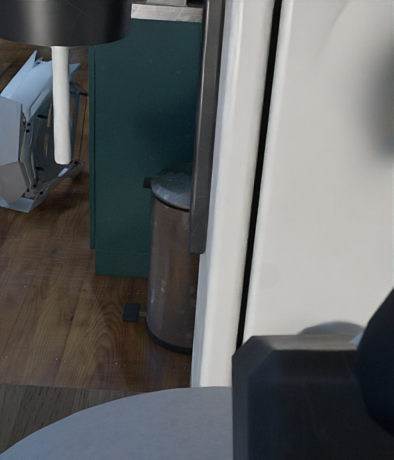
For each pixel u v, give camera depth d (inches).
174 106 86.82
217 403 3.34
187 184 77.56
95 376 79.82
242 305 16.78
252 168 9.50
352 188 9.47
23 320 88.17
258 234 9.83
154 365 82.09
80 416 3.52
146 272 97.70
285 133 9.10
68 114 12.12
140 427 3.16
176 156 89.80
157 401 3.45
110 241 95.62
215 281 10.30
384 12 8.42
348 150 9.22
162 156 89.84
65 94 11.91
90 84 85.91
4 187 110.78
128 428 3.17
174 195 76.31
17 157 106.65
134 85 85.75
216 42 10.76
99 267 97.52
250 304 10.35
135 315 87.48
